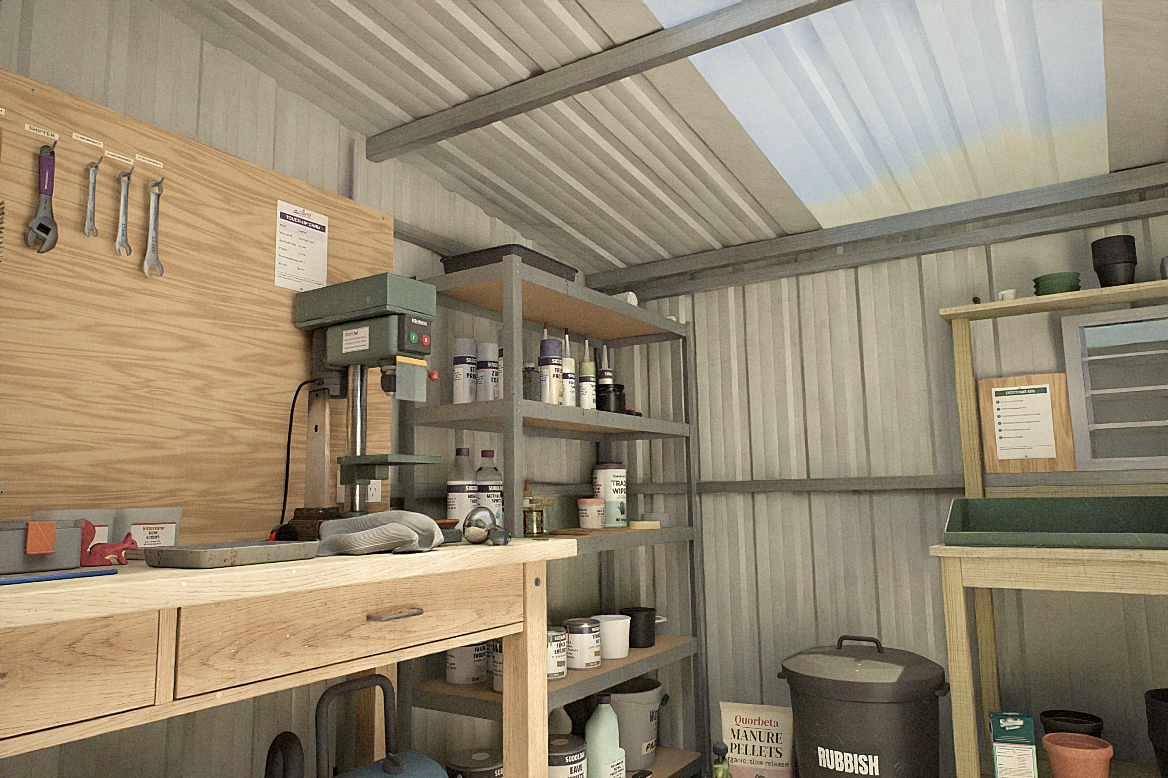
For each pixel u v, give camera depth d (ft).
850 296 8.883
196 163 5.769
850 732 6.854
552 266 7.576
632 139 7.233
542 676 5.699
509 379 6.683
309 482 5.422
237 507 5.800
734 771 8.165
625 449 10.193
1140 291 6.920
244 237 6.044
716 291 9.731
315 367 6.207
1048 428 7.544
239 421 5.874
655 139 7.218
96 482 5.011
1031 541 6.045
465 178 8.095
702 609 9.452
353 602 4.396
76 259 5.029
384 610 4.574
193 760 5.549
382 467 5.892
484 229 8.814
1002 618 7.744
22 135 4.833
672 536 8.788
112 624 3.343
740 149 7.306
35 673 3.093
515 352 6.708
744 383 9.457
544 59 6.188
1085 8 5.377
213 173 5.875
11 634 3.038
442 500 7.890
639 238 9.282
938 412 8.224
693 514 9.255
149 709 3.451
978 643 7.482
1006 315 7.779
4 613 2.862
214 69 6.207
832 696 6.931
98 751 5.047
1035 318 7.833
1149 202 7.307
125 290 5.266
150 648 3.464
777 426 9.143
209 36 6.120
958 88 6.281
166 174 5.573
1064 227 7.658
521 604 5.614
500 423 8.412
